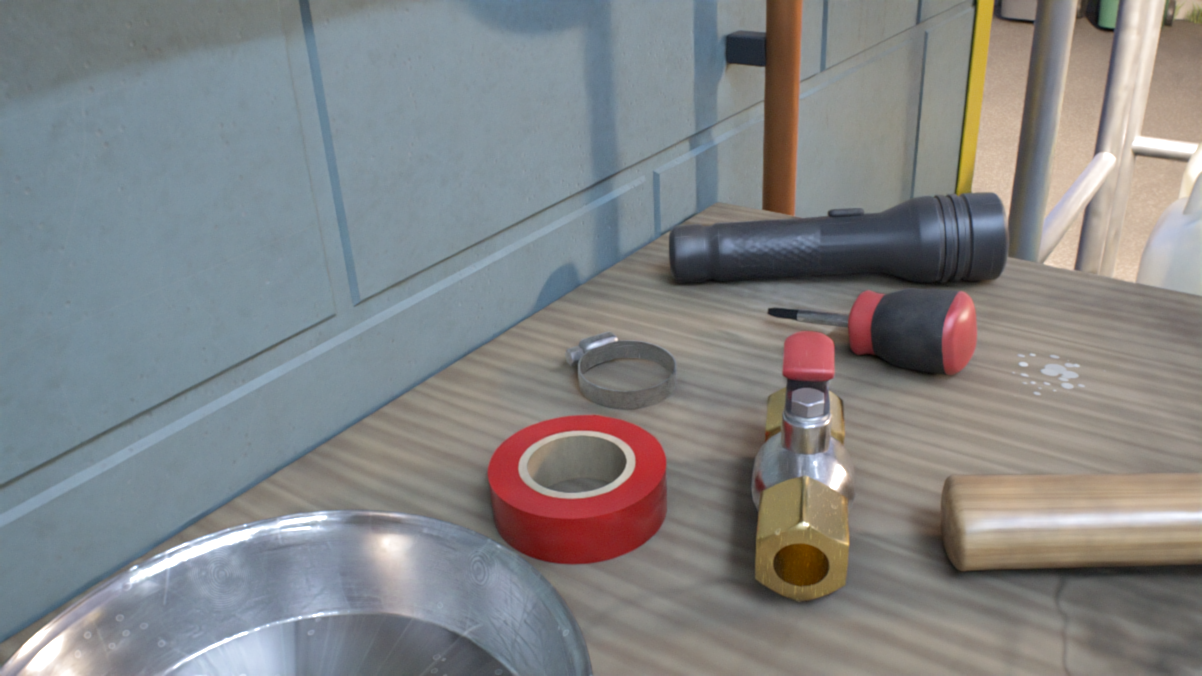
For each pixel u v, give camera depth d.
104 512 0.334
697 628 0.299
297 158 0.366
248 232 0.356
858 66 0.779
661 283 0.519
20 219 0.289
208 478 0.367
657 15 0.533
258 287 0.365
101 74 0.298
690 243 0.500
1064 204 1.359
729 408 0.408
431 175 0.424
